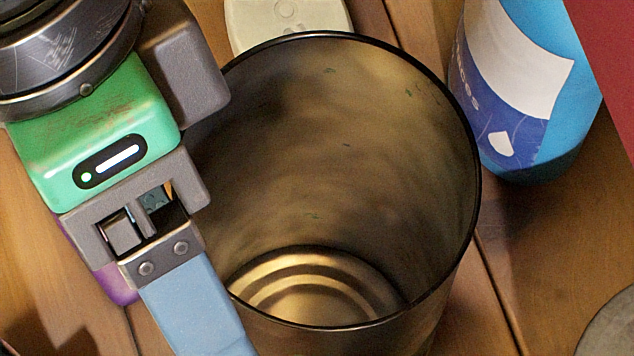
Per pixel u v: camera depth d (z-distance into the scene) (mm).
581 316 735
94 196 389
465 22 700
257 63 555
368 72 569
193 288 419
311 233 723
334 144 632
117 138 380
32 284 731
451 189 585
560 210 749
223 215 657
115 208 393
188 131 544
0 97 384
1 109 385
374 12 774
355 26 772
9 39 368
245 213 677
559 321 734
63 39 370
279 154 636
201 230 637
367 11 774
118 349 724
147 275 409
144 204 479
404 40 771
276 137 620
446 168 582
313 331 520
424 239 652
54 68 374
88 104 384
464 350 729
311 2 746
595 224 747
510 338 731
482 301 735
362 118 604
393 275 723
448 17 774
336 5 746
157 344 725
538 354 729
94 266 401
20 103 383
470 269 739
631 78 304
